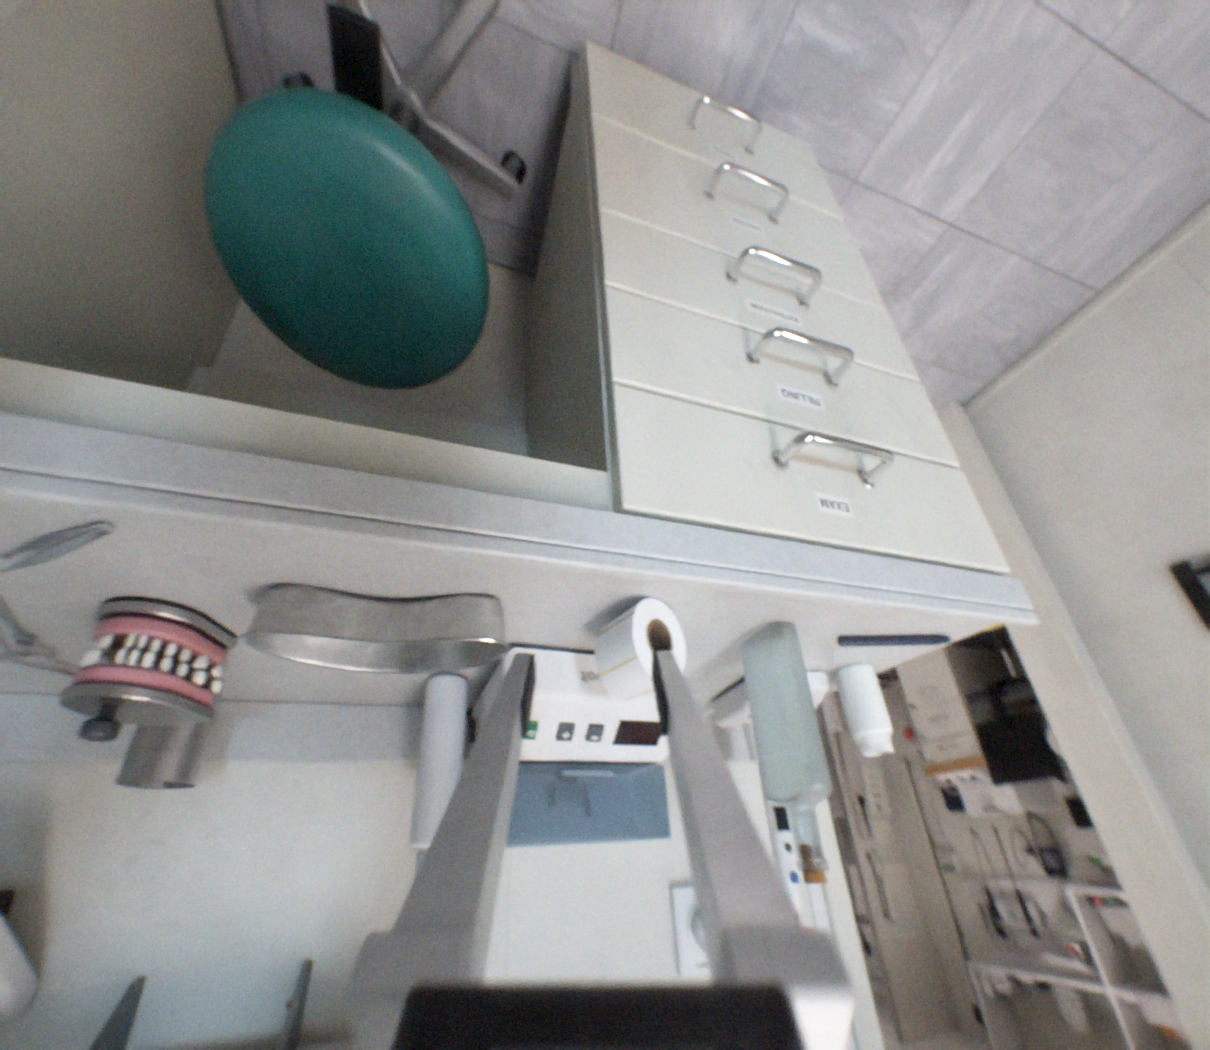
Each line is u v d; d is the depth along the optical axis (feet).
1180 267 3.737
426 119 2.663
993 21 2.752
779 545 1.303
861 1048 2.153
